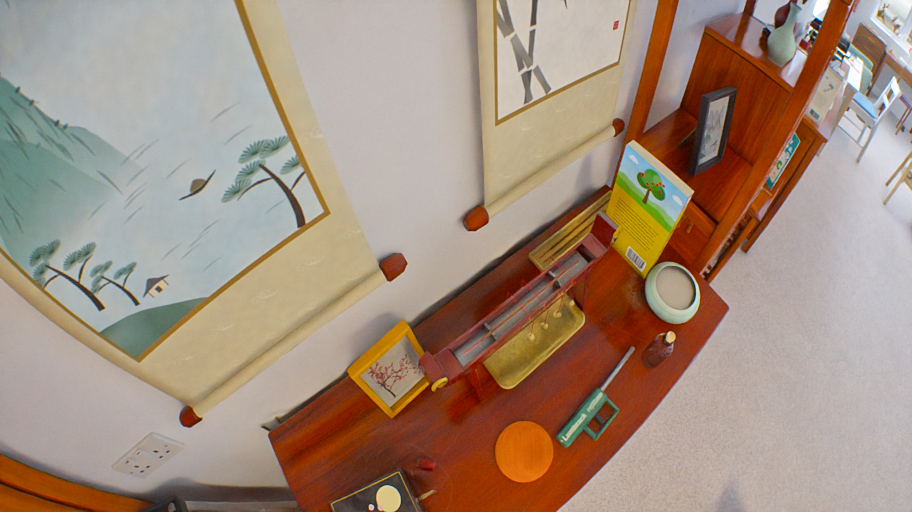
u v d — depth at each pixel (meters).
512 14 0.367
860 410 1.213
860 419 1.187
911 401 1.128
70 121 0.134
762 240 1.825
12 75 0.074
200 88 0.211
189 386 0.372
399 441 0.575
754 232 1.669
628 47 0.547
